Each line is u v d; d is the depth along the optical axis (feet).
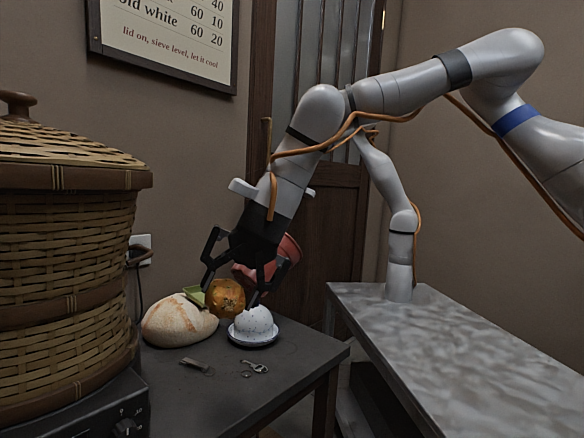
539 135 1.568
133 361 1.720
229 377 2.151
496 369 2.429
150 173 1.659
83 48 2.366
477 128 5.322
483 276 5.407
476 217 5.419
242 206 3.722
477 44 1.570
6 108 2.102
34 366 1.307
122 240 1.604
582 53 4.437
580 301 4.611
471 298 5.553
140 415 1.505
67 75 2.315
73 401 1.392
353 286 4.219
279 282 1.665
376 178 3.750
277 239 1.582
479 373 2.361
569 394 2.190
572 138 1.469
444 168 5.711
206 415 1.798
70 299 1.360
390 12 5.715
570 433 1.835
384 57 5.771
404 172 6.208
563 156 1.470
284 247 2.849
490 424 1.855
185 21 2.848
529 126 1.623
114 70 2.534
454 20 5.451
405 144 6.157
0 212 1.139
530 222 4.928
